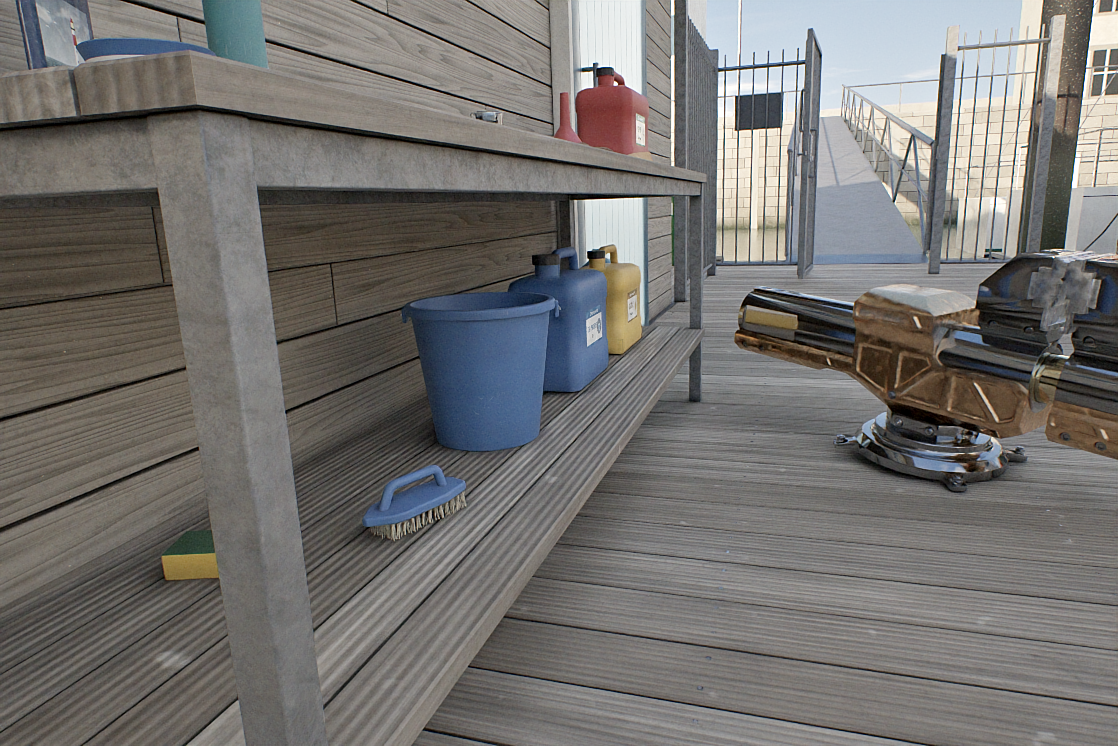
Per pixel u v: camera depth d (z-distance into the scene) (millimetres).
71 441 918
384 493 996
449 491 1056
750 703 1035
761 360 3227
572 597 1330
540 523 1027
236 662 498
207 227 423
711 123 6595
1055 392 1602
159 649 759
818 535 1538
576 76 2646
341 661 727
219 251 425
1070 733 956
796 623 1224
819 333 2068
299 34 1300
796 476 1868
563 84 2574
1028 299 1615
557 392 1746
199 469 1116
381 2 1545
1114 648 1130
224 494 467
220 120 421
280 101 457
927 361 1820
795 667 1110
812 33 5390
